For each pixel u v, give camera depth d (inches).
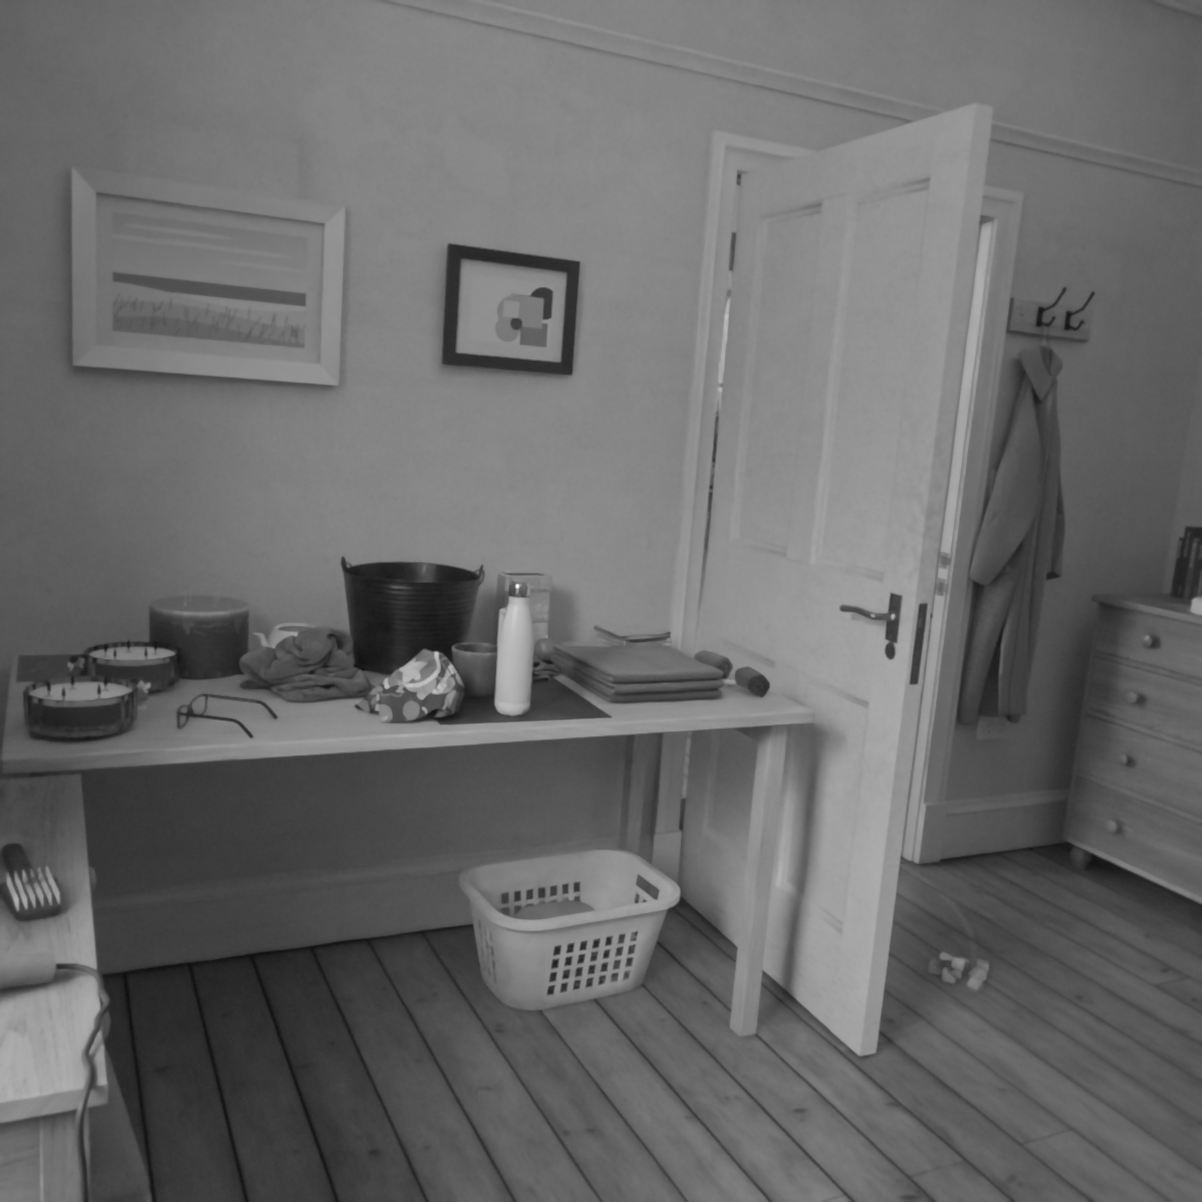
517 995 104.02
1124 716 141.86
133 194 93.91
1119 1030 109.06
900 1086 96.97
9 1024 44.29
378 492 108.68
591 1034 101.45
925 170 92.37
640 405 118.93
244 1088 89.96
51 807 66.50
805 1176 84.44
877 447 99.10
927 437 92.20
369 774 113.52
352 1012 102.12
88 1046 42.56
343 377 105.28
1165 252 147.36
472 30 104.54
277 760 109.24
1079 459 147.54
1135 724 140.58
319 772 111.26
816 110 121.48
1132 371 148.74
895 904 134.23
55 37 90.69
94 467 97.64
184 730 79.04
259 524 104.46
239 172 98.29
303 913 112.31
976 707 144.50
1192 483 154.71
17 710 80.76
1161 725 137.16
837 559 104.46
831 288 104.18
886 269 97.93
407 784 115.48
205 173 97.16
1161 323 149.40
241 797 108.39
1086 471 148.48
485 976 108.19
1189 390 154.00
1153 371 150.39
